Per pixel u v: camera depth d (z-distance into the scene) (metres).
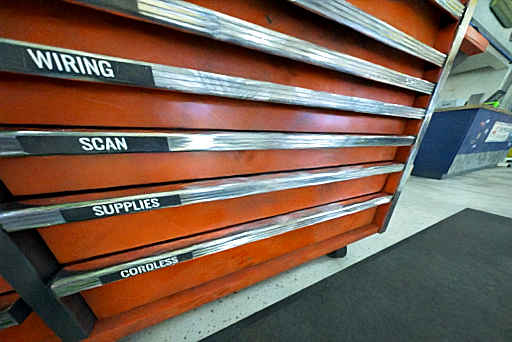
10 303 0.183
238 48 0.203
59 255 0.201
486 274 0.512
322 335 0.352
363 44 0.280
